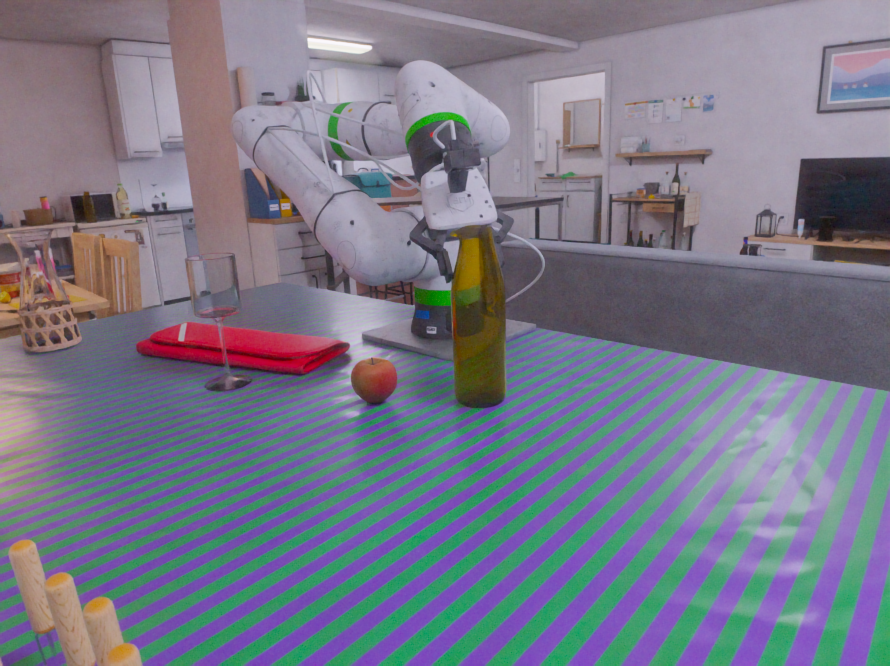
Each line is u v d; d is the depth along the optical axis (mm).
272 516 582
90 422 827
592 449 691
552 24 5032
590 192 7798
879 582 450
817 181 4423
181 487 643
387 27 4903
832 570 467
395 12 4180
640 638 412
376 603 459
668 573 476
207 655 412
